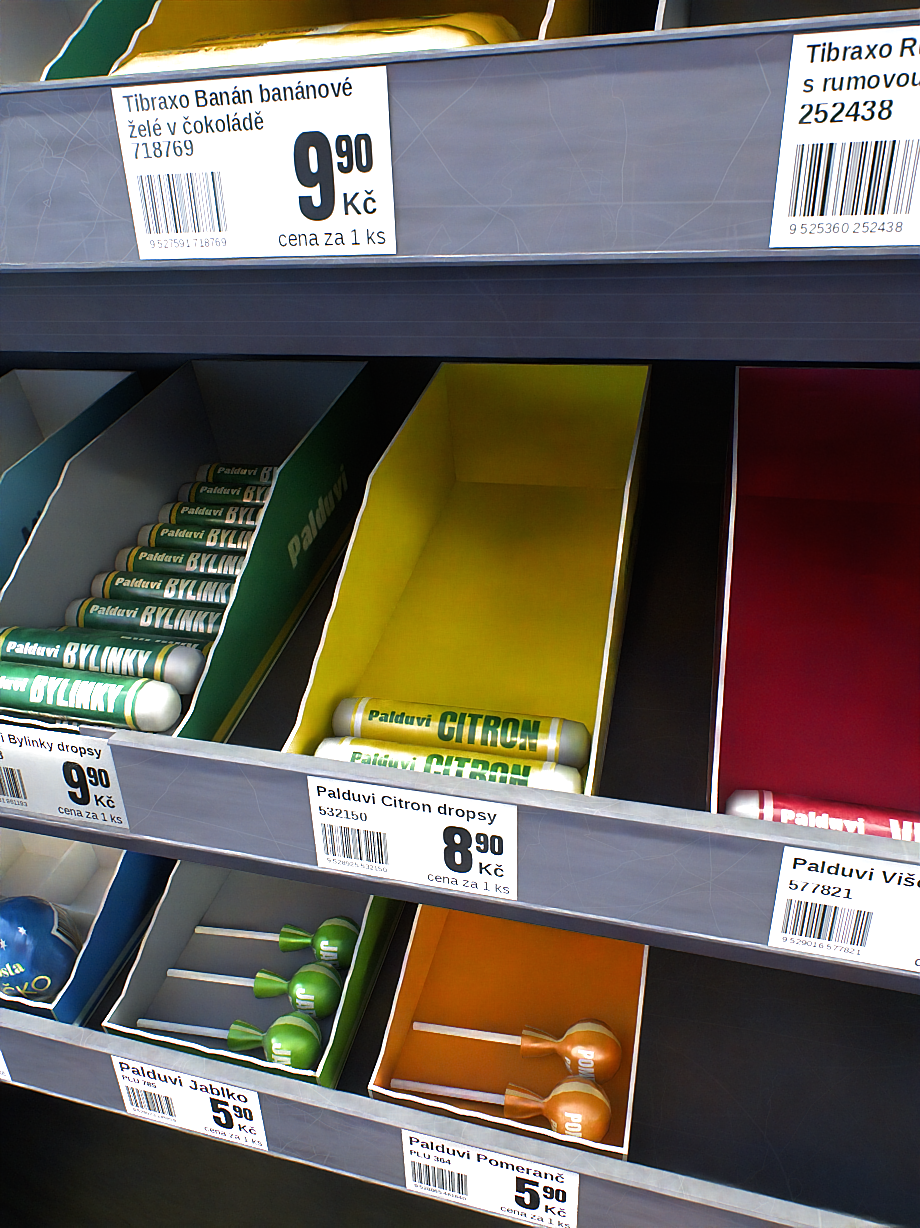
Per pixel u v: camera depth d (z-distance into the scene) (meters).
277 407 0.491
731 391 0.446
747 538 0.421
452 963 0.437
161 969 0.435
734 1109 0.370
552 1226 0.338
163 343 0.248
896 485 0.427
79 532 0.408
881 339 0.198
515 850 0.271
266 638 0.373
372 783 0.274
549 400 0.446
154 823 0.311
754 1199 0.307
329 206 0.204
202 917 0.471
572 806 0.258
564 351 0.219
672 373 0.450
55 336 0.256
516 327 0.218
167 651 0.329
